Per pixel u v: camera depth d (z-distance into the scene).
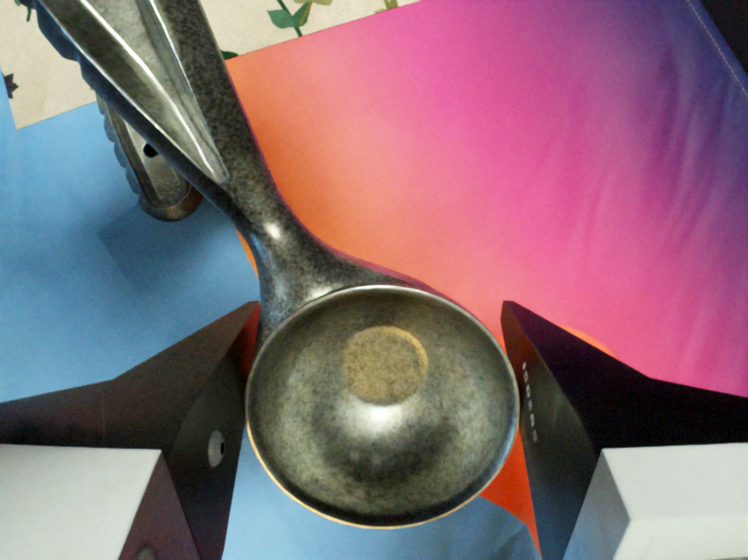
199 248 0.265
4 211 0.261
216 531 0.093
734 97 0.274
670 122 0.273
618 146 0.272
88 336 0.263
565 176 0.271
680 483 0.066
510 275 0.271
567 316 0.272
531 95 0.270
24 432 0.076
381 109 0.267
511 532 0.273
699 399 0.083
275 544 0.269
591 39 0.270
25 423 0.077
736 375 0.277
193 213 0.264
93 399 0.084
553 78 0.270
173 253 0.264
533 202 0.271
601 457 0.071
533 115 0.270
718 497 0.064
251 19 0.263
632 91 0.272
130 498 0.064
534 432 0.102
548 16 0.269
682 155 0.273
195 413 0.084
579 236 0.272
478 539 0.273
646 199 0.273
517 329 0.116
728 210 0.275
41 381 0.263
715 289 0.275
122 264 0.263
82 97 0.260
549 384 0.094
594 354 0.100
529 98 0.270
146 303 0.264
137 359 0.265
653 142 0.273
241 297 0.266
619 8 0.271
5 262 0.261
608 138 0.272
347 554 0.270
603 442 0.075
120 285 0.264
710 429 0.076
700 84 0.273
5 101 0.260
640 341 0.274
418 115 0.268
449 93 0.268
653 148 0.273
